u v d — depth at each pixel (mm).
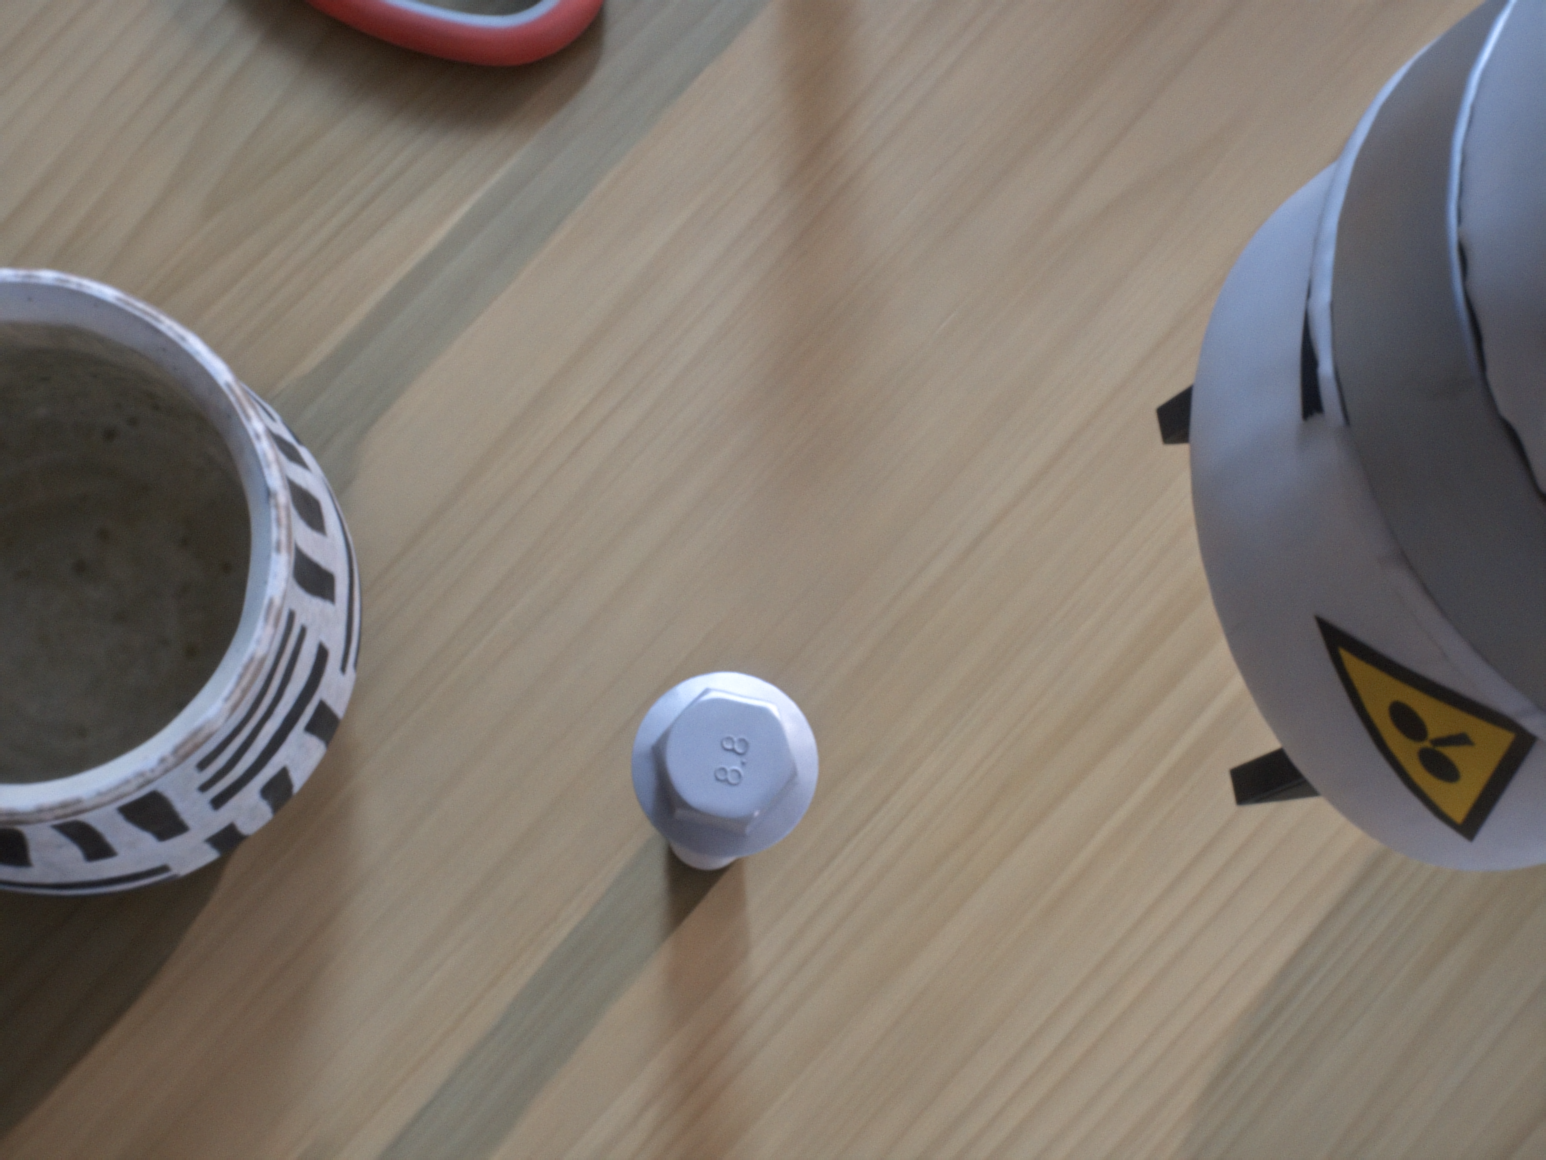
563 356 574
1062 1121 551
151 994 548
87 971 548
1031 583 570
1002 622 568
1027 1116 551
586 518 568
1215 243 584
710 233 580
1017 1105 551
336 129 580
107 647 550
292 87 582
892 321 578
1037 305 580
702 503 570
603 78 585
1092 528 572
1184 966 558
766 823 475
